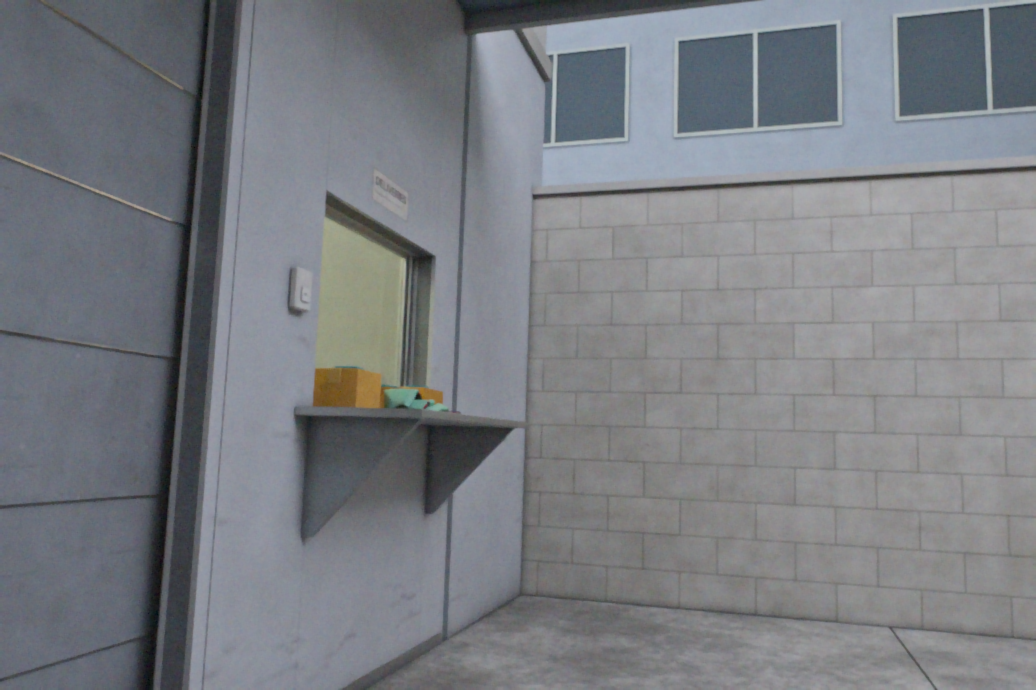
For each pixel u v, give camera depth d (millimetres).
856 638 3726
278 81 2258
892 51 11664
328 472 2360
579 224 4703
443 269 3438
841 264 4269
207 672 1960
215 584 1990
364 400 2571
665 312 4499
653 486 4400
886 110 11587
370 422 2342
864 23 11824
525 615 3989
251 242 2135
